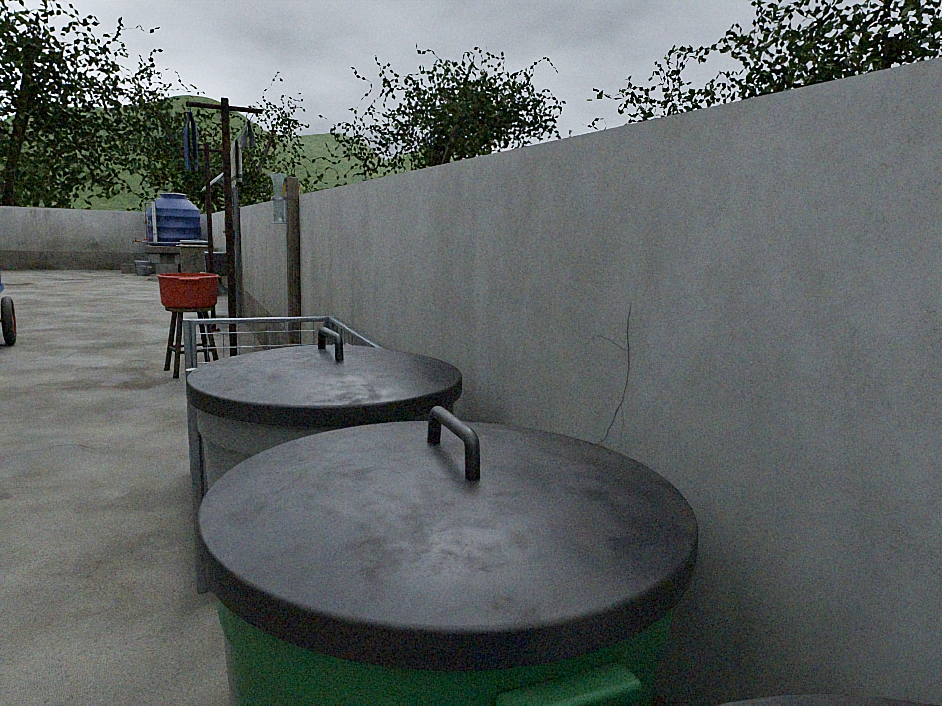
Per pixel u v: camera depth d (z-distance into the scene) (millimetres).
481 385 1435
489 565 537
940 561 572
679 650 886
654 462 915
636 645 568
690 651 866
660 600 551
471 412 1492
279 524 598
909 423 591
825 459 670
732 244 769
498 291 1338
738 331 767
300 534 579
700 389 827
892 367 603
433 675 499
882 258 607
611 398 1001
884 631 621
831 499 666
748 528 767
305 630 497
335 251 2699
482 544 559
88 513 2226
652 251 899
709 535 825
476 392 1462
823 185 658
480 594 507
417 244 1775
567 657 499
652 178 892
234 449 1108
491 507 616
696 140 814
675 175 851
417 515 597
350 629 483
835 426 658
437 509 608
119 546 2009
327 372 1169
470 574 526
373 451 751
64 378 4078
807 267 679
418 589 509
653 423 913
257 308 5514
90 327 6013
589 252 1036
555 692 501
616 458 823
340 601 499
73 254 12514
